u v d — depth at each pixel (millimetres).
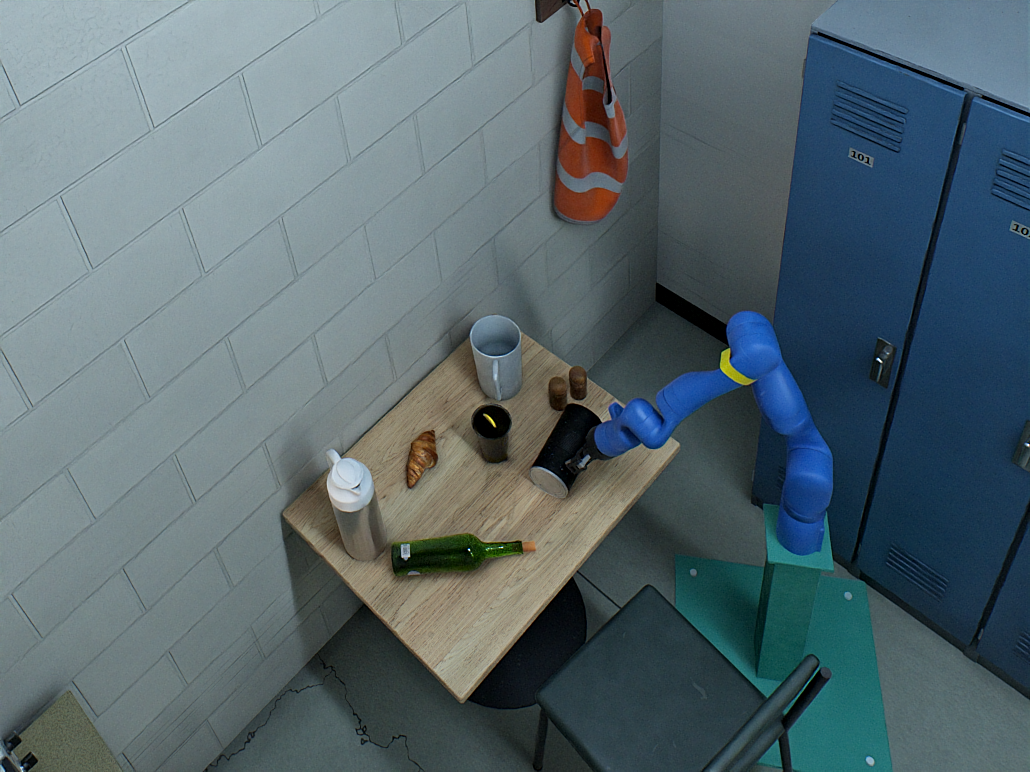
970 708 2775
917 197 2193
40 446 2076
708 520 3254
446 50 2490
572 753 2839
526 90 2787
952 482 2541
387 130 2451
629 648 2579
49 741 2238
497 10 2569
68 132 1847
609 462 2680
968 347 2294
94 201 1942
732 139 3183
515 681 2984
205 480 2471
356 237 2521
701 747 2399
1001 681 2810
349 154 2389
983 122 1992
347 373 2707
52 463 2115
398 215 2604
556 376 2784
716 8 2969
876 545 2884
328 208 2409
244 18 2026
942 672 2847
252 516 2655
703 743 2404
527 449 2742
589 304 3526
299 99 2212
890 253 2323
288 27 2114
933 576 2769
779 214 3196
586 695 2516
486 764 2851
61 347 2019
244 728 3013
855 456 2760
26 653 2271
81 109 1847
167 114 1984
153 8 1872
